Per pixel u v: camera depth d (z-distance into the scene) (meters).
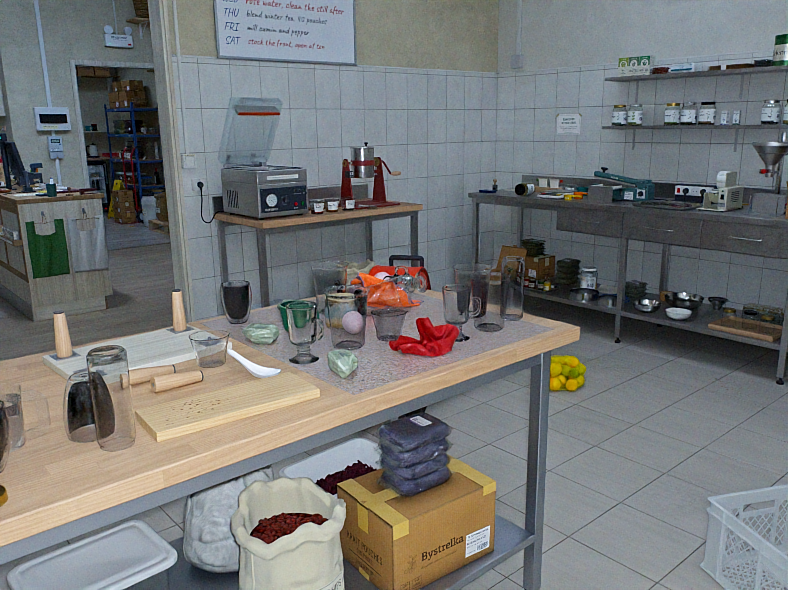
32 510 1.019
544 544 2.351
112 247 8.329
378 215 4.317
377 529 1.749
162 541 1.788
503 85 5.566
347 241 4.888
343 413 1.382
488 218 5.835
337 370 1.533
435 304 2.142
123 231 9.607
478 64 5.432
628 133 4.807
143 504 1.190
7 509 1.022
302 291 4.710
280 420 1.317
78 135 7.610
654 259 4.820
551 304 5.446
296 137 4.464
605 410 3.433
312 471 2.241
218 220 4.138
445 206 5.472
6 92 7.097
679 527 2.438
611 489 2.696
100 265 5.364
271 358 1.669
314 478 2.251
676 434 3.160
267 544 1.498
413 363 1.617
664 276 4.714
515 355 1.723
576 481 2.759
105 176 11.621
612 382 3.800
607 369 4.000
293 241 4.590
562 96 5.162
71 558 1.726
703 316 4.264
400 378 1.523
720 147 4.346
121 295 5.933
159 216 9.481
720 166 4.366
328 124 4.608
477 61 5.419
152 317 5.231
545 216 5.471
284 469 2.163
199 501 1.818
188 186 4.043
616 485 2.725
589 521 2.482
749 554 2.246
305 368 1.594
